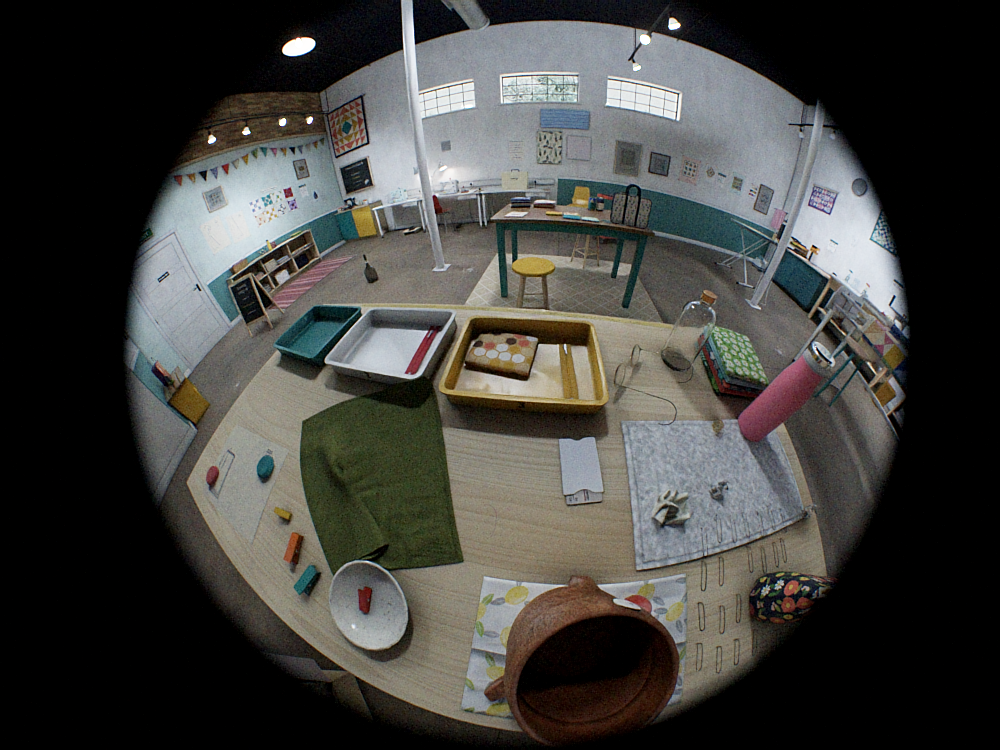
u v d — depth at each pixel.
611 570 0.207
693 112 2.141
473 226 4.342
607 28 1.418
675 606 0.152
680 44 1.238
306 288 2.887
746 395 0.354
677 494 0.260
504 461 0.330
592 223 1.517
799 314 2.122
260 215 2.380
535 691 0.081
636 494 0.275
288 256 3.194
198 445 0.839
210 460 0.242
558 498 0.286
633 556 0.216
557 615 0.110
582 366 0.458
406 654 0.122
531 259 1.656
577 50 1.871
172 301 1.083
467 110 2.939
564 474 0.308
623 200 1.414
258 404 0.383
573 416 0.382
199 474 0.205
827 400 1.026
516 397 0.362
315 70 1.406
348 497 0.261
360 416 0.381
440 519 0.264
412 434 0.359
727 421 0.337
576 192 3.735
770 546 0.160
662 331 0.540
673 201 3.502
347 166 3.708
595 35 1.578
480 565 0.222
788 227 1.364
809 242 2.096
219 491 0.203
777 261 1.666
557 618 0.106
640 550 0.217
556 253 3.024
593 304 2.061
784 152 1.766
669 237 4.046
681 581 0.175
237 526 0.174
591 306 2.037
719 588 0.149
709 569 0.175
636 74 1.972
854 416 0.798
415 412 0.391
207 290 1.703
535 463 0.326
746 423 0.300
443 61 2.167
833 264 1.628
